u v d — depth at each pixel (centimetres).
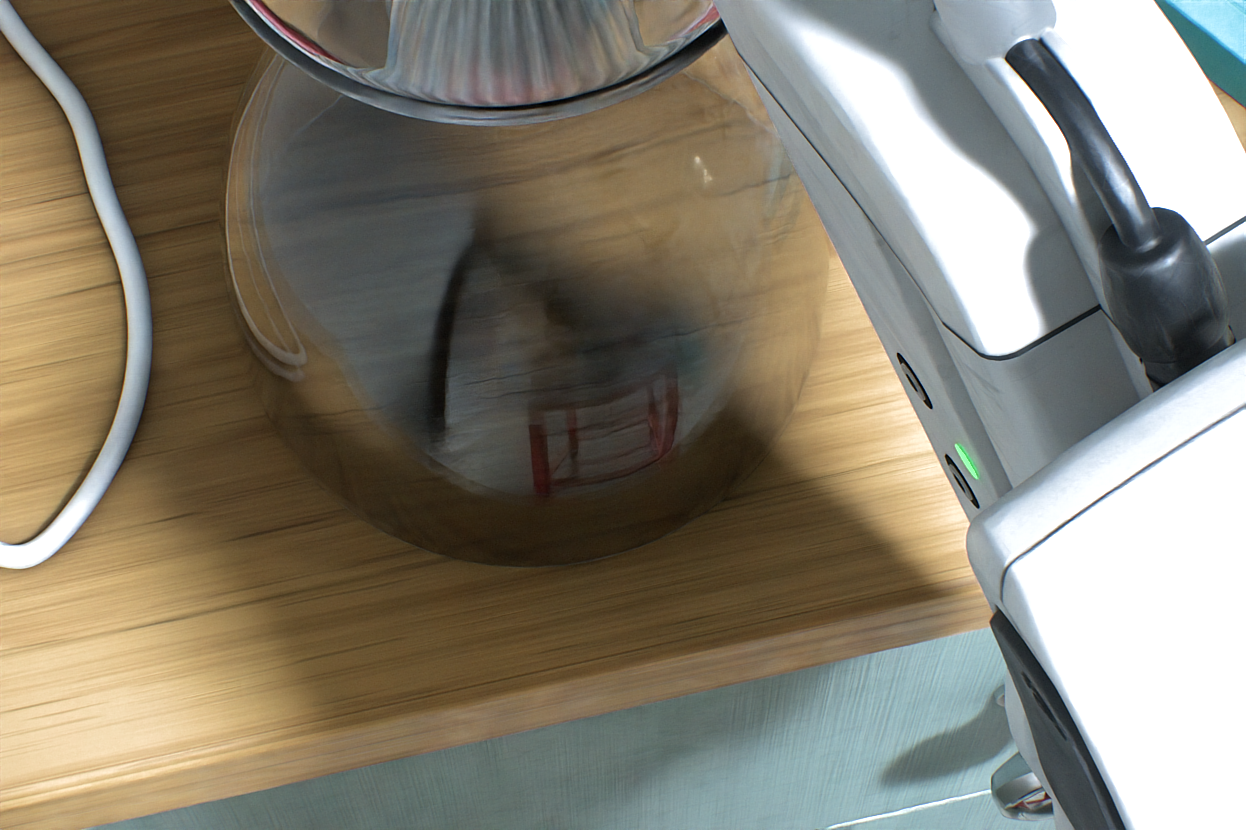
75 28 62.6
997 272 33.8
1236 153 34.0
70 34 62.6
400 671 58.0
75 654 58.2
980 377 35.2
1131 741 30.7
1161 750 30.8
